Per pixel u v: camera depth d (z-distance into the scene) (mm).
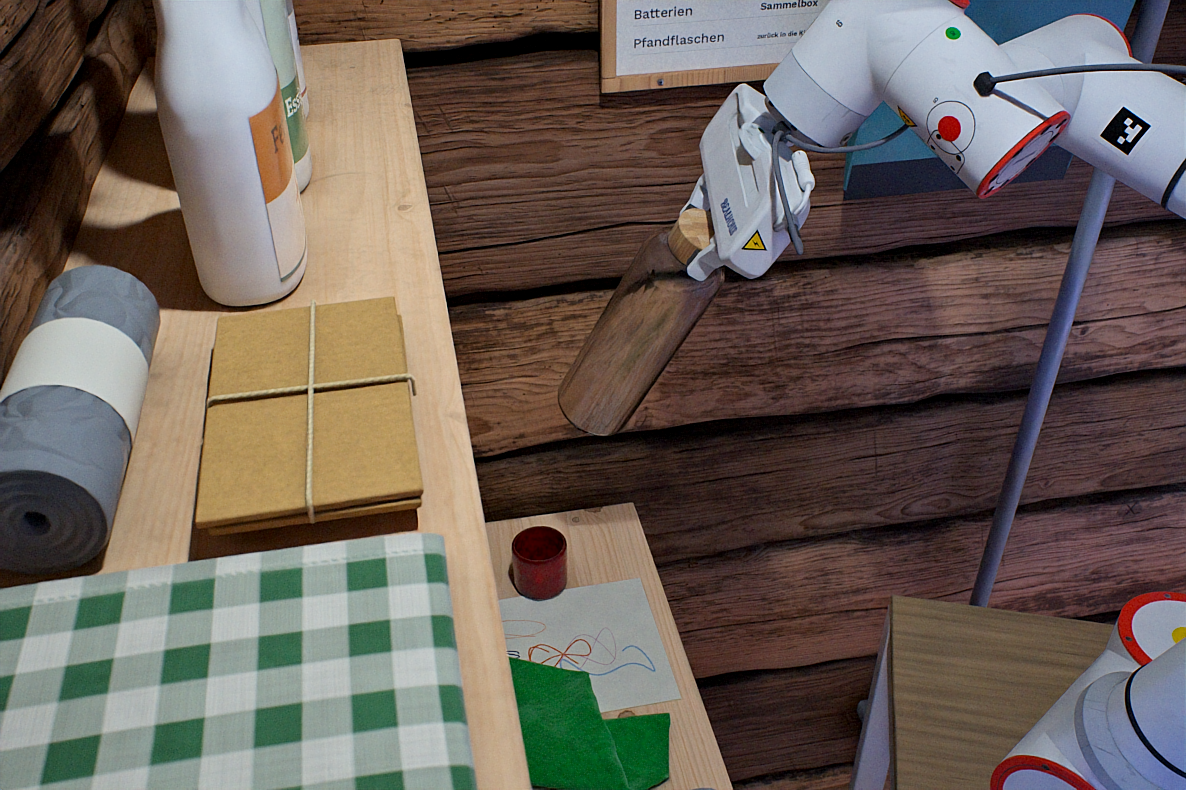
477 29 968
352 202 658
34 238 555
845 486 1388
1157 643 929
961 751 1093
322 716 330
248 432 442
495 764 332
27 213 556
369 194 667
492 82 998
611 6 962
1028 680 1164
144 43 884
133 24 856
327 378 473
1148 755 784
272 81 529
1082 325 1301
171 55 492
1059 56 769
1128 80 767
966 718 1125
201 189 515
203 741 323
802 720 1665
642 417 1268
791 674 1598
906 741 1104
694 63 1013
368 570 381
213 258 537
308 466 419
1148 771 790
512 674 1080
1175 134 745
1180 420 1439
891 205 1155
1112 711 817
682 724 1031
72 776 314
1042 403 1284
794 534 1422
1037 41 777
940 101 748
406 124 760
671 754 1004
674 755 1003
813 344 1245
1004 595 1577
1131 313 1305
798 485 1369
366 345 494
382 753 319
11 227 543
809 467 1356
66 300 466
